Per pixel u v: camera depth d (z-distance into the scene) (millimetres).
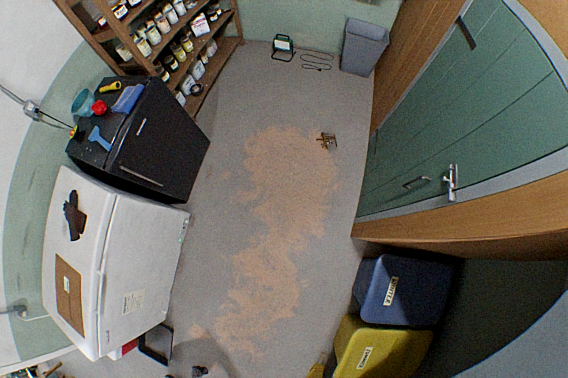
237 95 1685
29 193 494
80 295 498
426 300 881
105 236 616
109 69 847
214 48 1640
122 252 733
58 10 281
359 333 856
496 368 107
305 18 1466
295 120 1608
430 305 870
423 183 635
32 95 388
